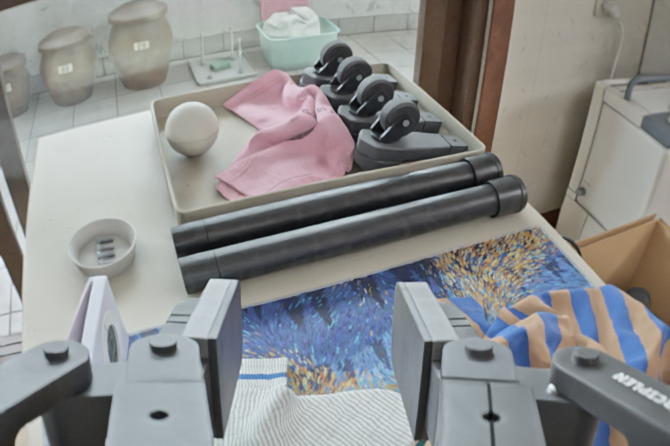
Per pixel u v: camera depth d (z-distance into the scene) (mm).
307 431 436
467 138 758
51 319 516
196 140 702
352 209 631
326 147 730
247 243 564
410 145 703
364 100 729
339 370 491
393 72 917
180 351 89
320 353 505
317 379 482
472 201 630
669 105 1091
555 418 85
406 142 707
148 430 57
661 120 1020
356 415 449
